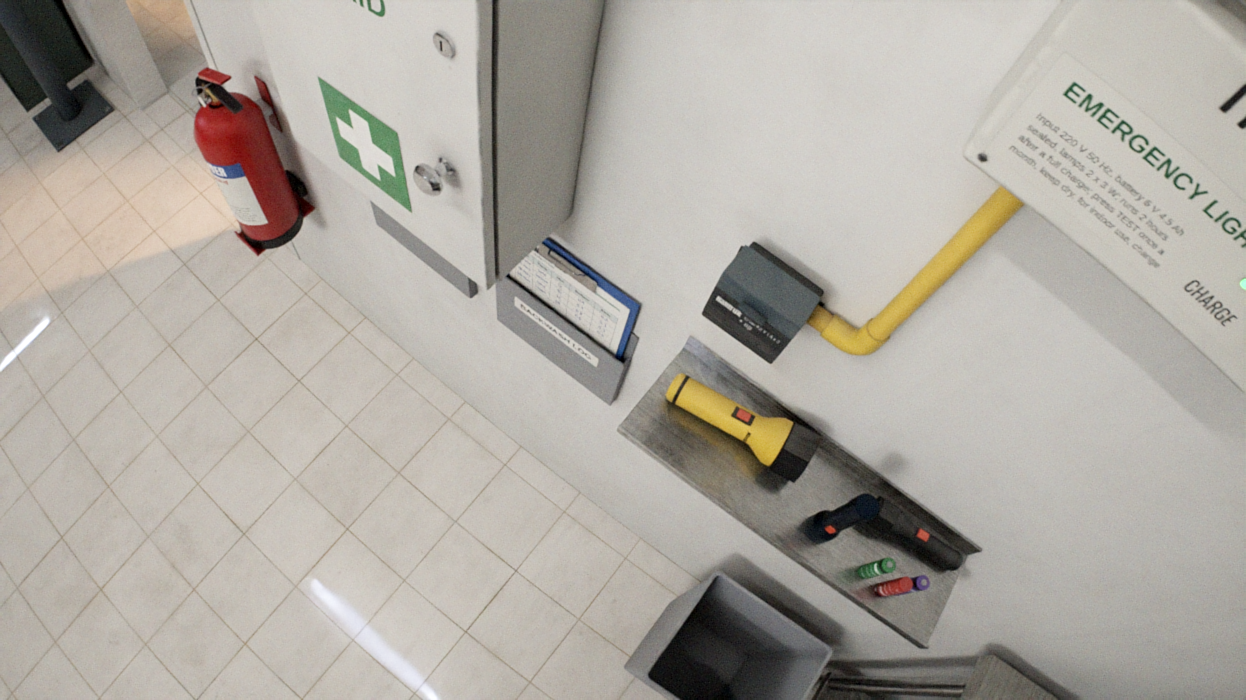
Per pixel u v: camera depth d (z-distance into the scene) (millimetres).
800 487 803
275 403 1696
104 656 1283
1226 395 412
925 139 446
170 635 1357
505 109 512
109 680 1260
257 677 1370
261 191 1207
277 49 617
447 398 1810
